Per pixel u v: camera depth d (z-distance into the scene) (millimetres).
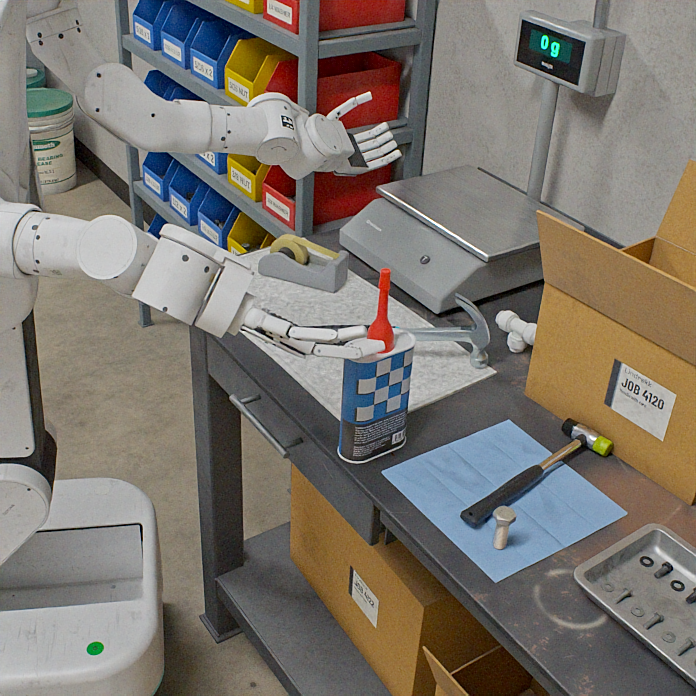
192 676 2024
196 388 1775
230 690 1999
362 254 1726
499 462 1290
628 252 1416
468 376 1452
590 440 1309
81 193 4013
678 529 1196
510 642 1123
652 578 1119
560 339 1330
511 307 1638
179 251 1072
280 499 2500
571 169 1809
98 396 2836
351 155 1767
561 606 1083
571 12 1698
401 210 1743
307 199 2043
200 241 1071
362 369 1194
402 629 1658
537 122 1849
